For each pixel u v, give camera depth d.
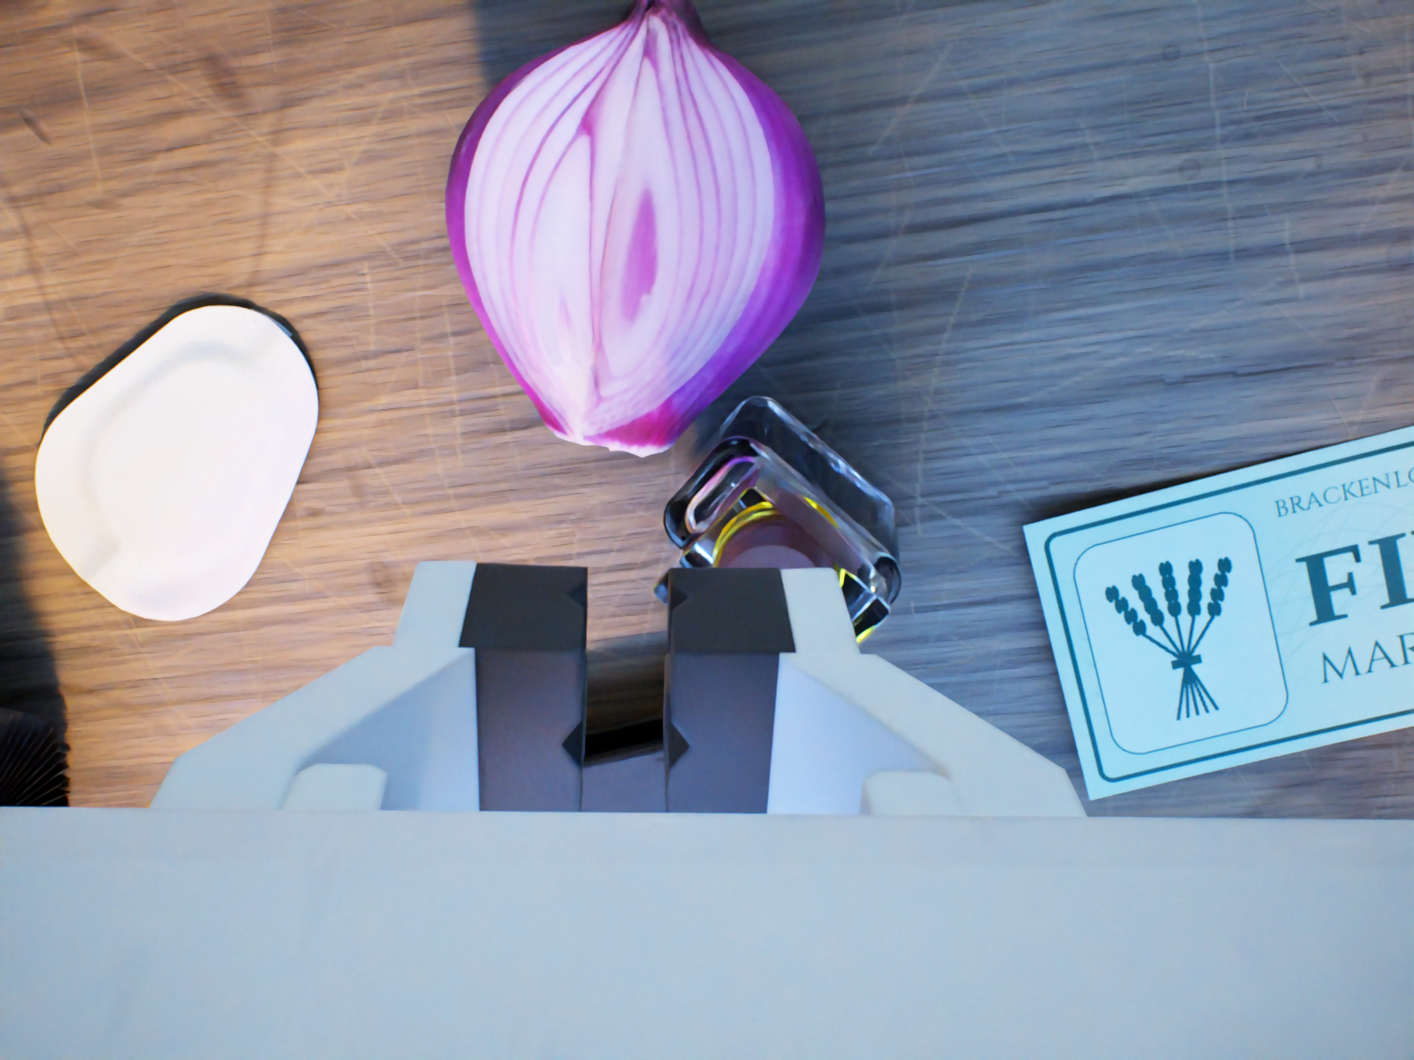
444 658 0.102
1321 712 0.303
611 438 0.262
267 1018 0.058
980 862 0.069
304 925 0.063
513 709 0.107
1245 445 0.292
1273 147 0.277
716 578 0.117
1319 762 0.307
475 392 0.309
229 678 0.333
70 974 0.060
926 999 0.061
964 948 0.064
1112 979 0.062
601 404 0.261
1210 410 0.291
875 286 0.293
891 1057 0.058
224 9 0.295
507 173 0.242
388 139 0.297
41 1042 0.056
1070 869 0.069
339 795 0.085
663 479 0.309
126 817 0.071
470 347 0.306
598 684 0.322
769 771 0.110
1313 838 0.073
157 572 0.328
